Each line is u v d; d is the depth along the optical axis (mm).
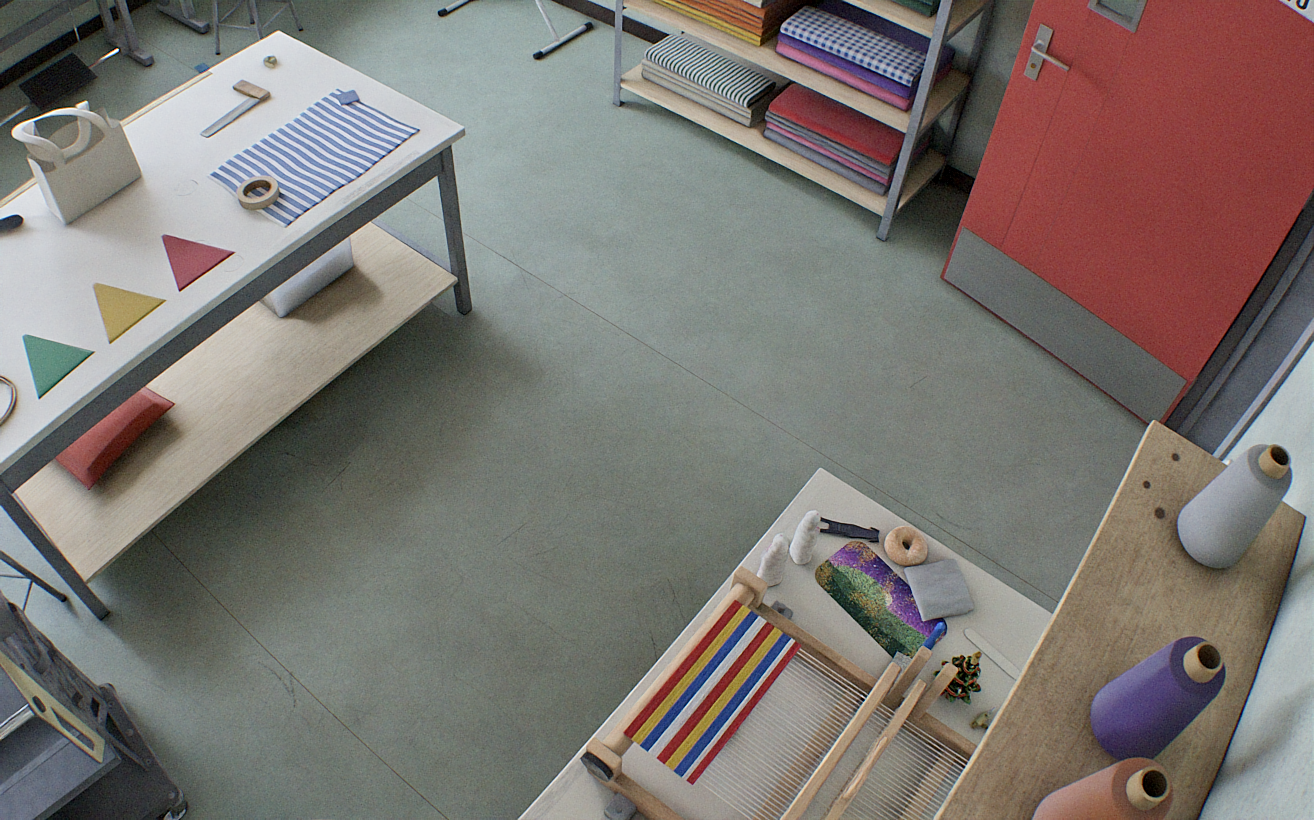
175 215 2402
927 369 3154
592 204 3595
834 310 3303
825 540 1878
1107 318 2942
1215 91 2252
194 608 2510
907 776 1583
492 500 2779
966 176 3690
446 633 2514
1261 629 932
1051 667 909
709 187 3683
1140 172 2573
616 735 1493
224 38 4308
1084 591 963
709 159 3792
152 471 2570
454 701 2396
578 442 2919
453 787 2255
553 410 2990
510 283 3322
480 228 3492
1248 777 749
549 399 3016
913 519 2790
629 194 3638
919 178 3596
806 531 1759
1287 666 822
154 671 2384
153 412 2637
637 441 2929
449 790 2250
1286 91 2084
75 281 2243
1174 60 2299
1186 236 2562
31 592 2493
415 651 2477
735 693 1541
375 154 2569
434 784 2257
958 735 1561
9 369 2059
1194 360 2756
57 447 2066
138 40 4319
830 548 1867
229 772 2232
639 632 2541
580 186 3657
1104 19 2394
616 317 3242
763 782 1574
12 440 1933
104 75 4127
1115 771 694
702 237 3504
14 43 3805
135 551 2606
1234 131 2270
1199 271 2586
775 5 3352
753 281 3374
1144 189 2593
